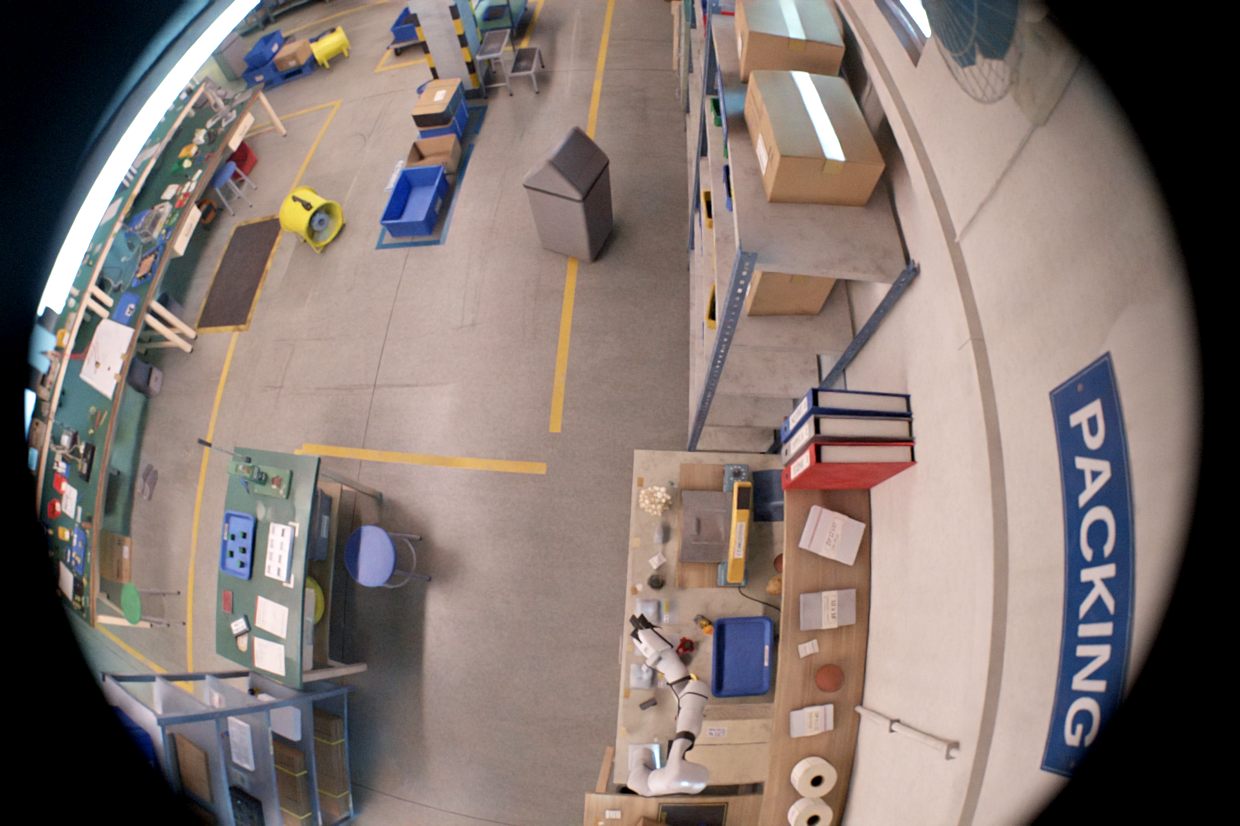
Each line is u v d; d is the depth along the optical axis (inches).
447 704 98.21
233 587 78.49
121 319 104.00
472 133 150.56
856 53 53.35
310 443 119.24
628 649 74.59
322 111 165.27
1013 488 29.31
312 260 138.30
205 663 99.60
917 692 37.63
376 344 127.04
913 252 46.45
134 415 126.12
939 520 40.14
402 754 93.84
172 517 113.86
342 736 90.24
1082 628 18.63
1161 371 14.79
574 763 93.20
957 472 37.85
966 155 33.53
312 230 137.92
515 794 90.71
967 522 35.30
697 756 59.31
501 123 151.20
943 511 39.61
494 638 103.09
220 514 113.86
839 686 46.16
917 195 41.41
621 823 62.92
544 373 121.85
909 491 46.99
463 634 103.50
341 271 135.79
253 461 86.73
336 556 109.76
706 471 82.50
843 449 46.90
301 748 76.68
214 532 112.22
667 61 158.95
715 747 59.60
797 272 47.92
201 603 105.47
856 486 56.11
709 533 76.67
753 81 47.52
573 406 118.94
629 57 160.57
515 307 127.92
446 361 124.23
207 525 112.90
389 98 162.44
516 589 106.45
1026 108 21.91
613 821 63.11
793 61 51.23
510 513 111.82
